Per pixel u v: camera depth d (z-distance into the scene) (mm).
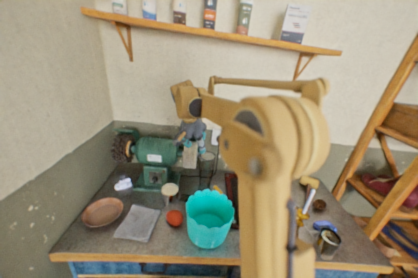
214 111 404
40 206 569
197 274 761
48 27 548
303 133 178
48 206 597
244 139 164
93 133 798
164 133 1024
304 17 686
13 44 462
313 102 211
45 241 602
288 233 197
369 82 946
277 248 192
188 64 868
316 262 698
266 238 131
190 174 1062
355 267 722
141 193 880
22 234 524
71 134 667
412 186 824
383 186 1010
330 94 964
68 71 630
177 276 761
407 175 830
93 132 798
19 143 490
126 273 734
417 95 992
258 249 135
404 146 1135
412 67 870
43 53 537
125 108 948
